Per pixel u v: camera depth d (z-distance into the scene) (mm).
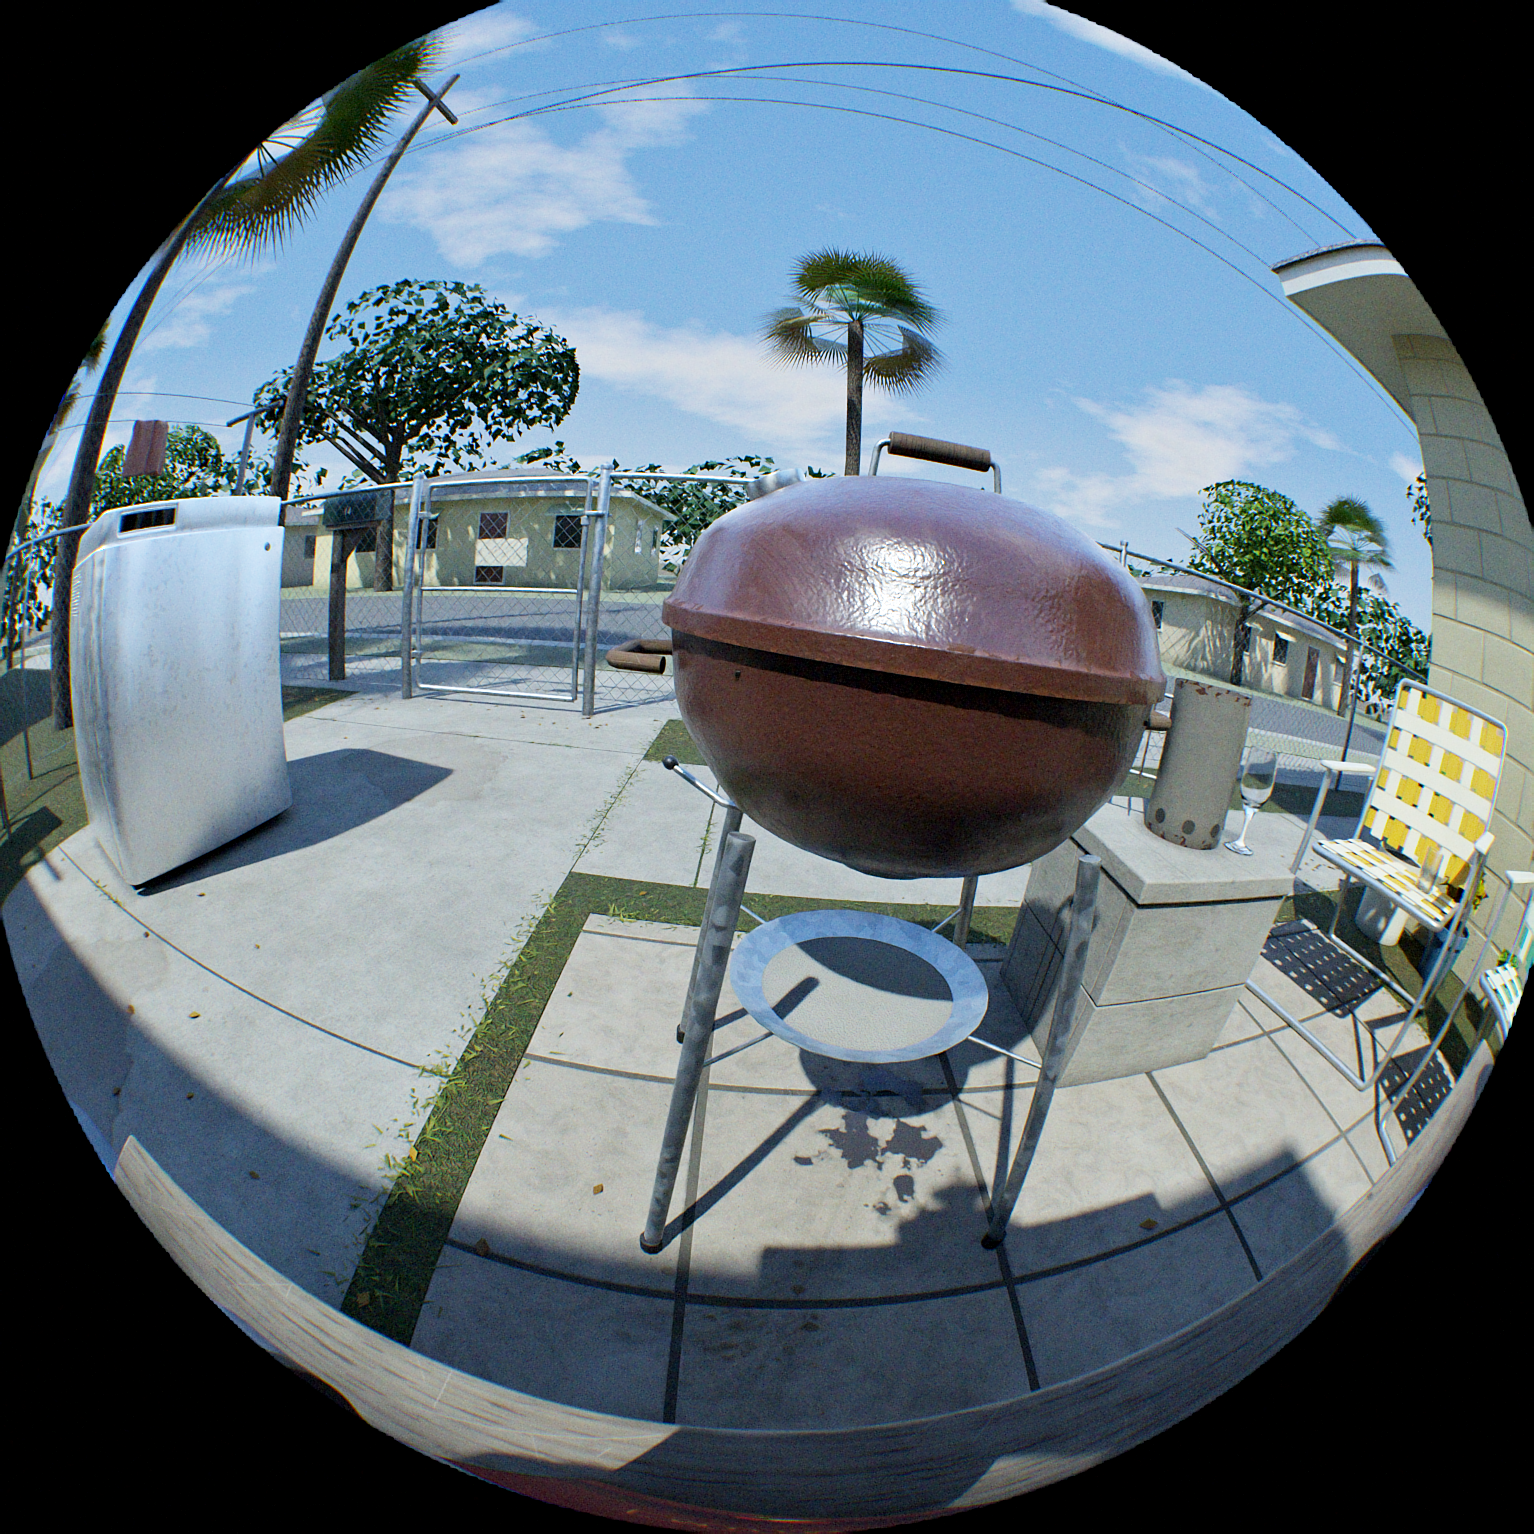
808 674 398
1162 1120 751
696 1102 841
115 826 747
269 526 1203
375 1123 624
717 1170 710
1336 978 1047
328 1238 381
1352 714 3017
